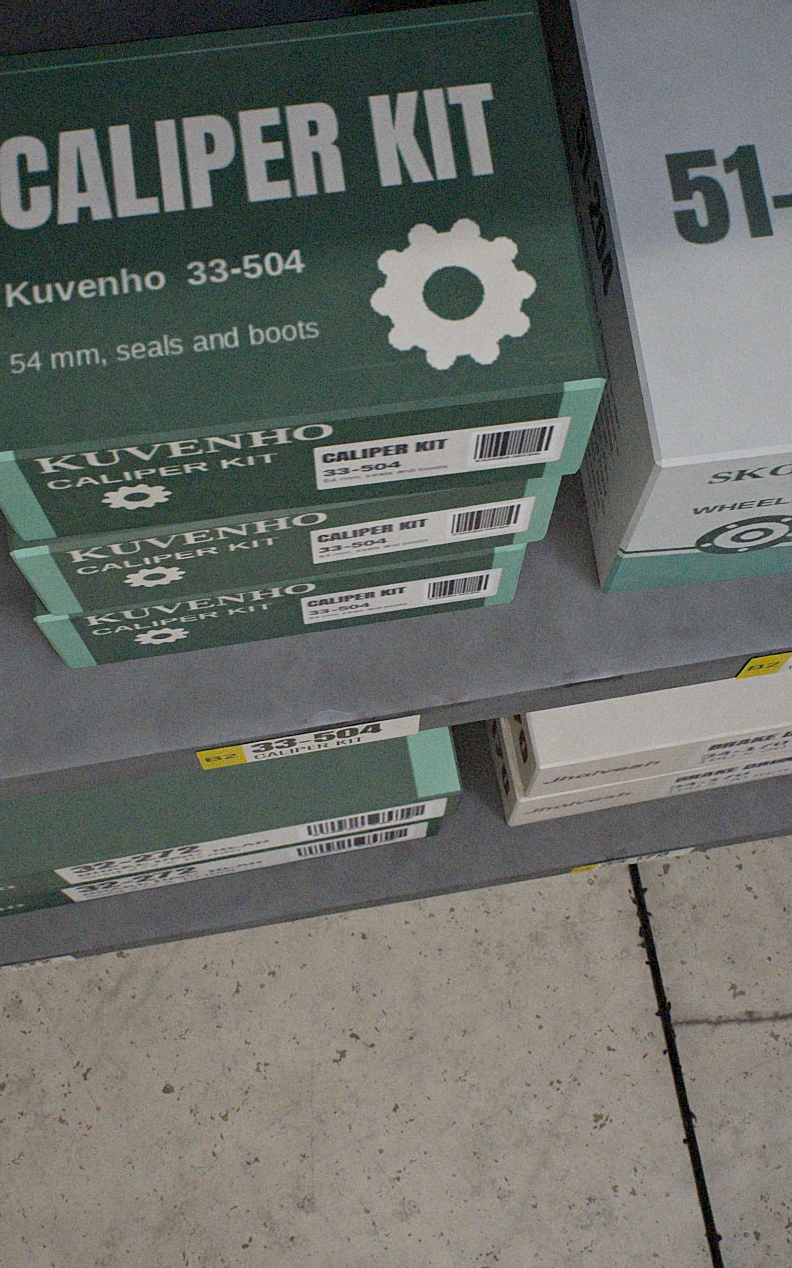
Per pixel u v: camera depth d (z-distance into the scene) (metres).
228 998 0.961
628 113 0.410
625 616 0.479
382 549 0.418
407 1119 0.943
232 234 0.345
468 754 0.876
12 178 0.349
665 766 0.782
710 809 0.868
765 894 0.976
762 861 0.981
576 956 0.967
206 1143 0.939
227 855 0.802
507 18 0.359
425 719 0.484
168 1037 0.955
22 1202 0.931
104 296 0.341
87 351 0.338
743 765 0.819
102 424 0.334
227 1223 0.928
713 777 0.837
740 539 0.446
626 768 0.769
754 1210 0.930
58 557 0.385
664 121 0.409
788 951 0.968
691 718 0.738
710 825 0.866
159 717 0.471
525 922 0.972
